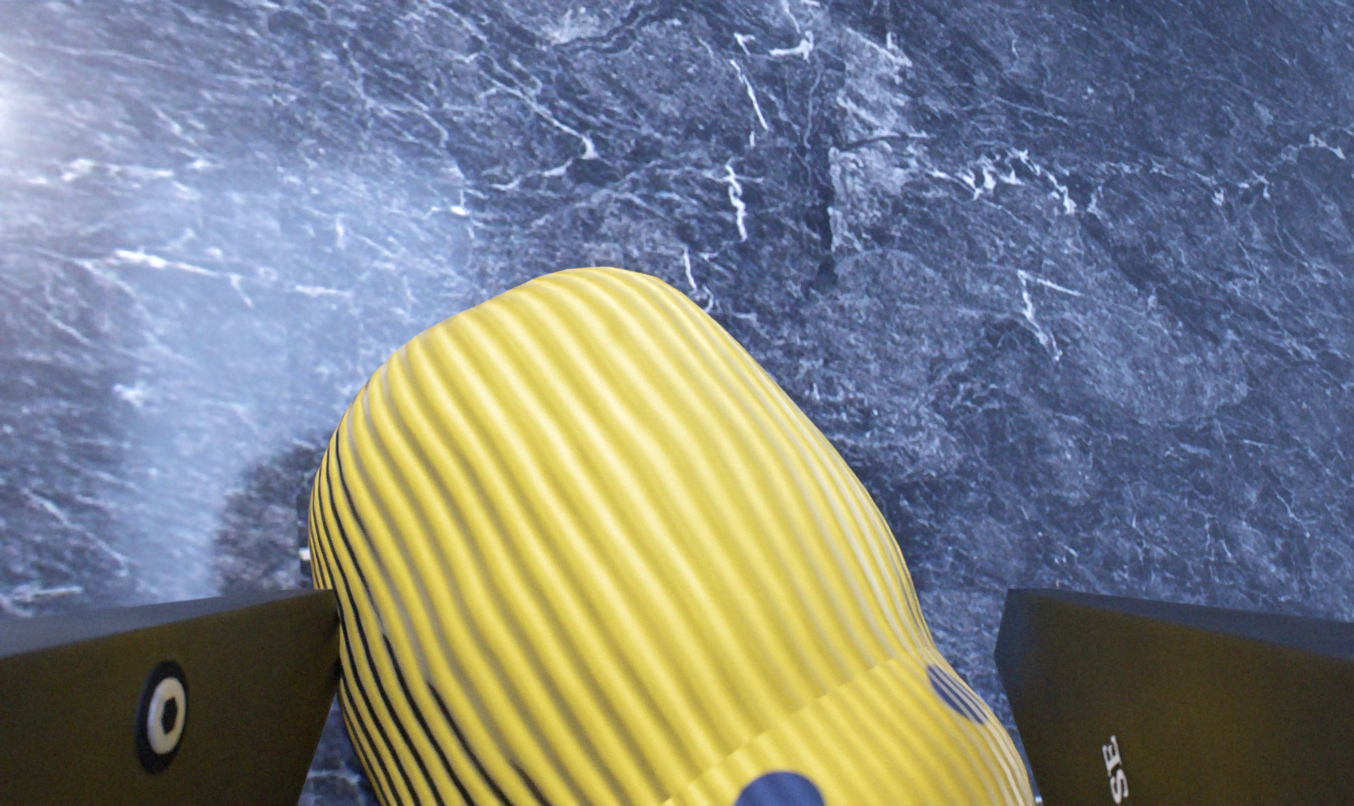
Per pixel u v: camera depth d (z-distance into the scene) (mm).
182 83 180
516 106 210
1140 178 302
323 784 172
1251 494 303
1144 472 282
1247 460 304
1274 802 71
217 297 177
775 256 235
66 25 173
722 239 229
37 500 160
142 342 170
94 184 171
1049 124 287
